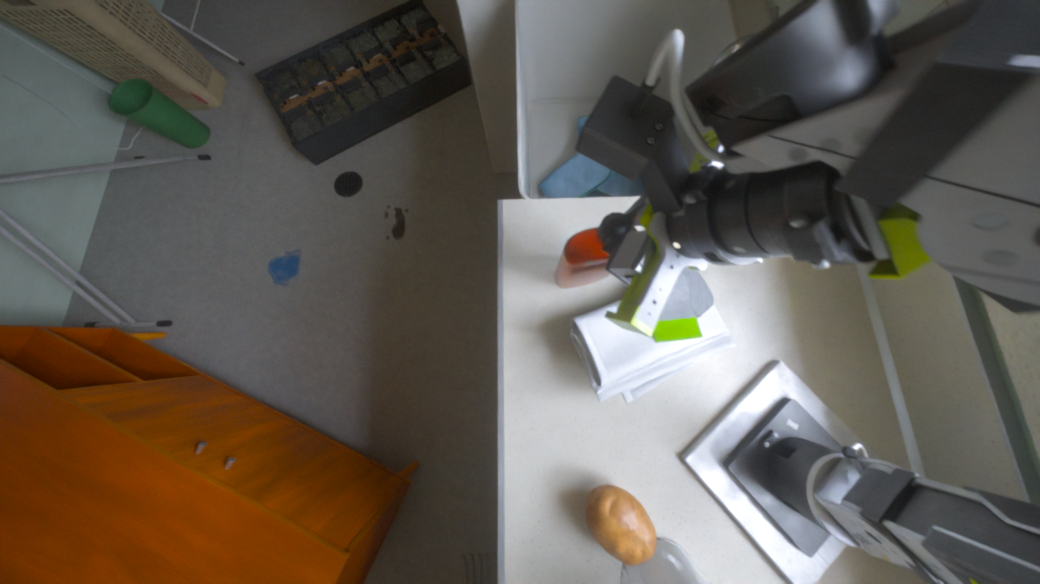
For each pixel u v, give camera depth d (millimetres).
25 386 808
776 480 391
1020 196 80
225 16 1796
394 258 1458
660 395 457
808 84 109
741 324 479
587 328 410
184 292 1428
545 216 522
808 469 356
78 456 770
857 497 297
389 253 1464
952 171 87
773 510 397
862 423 446
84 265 1460
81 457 769
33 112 1330
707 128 773
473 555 1187
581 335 416
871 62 110
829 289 491
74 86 1453
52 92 1385
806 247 135
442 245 1471
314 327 1388
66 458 769
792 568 395
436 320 1391
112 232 1497
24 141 1304
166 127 1445
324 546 723
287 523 736
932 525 243
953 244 97
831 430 432
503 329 479
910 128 86
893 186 97
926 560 251
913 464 433
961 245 96
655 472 434
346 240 1480
